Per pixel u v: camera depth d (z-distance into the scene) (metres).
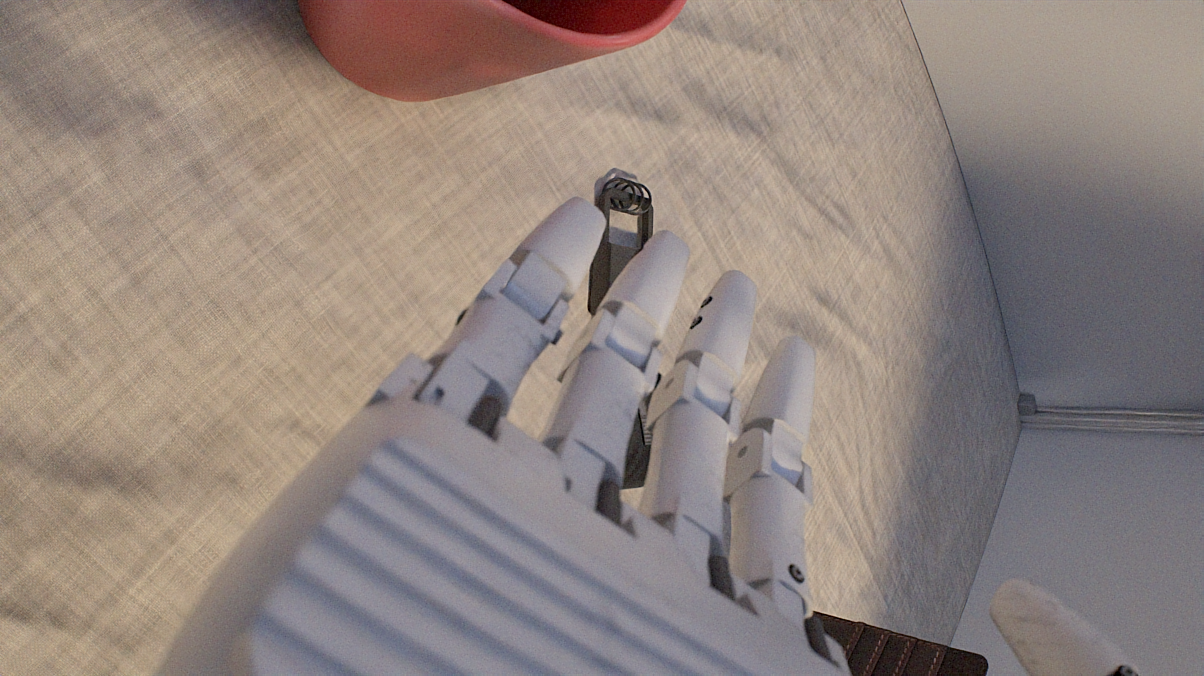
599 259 0.276
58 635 0.146
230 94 0.183
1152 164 0.470
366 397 0.214
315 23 0.186
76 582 0.151
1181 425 0.581
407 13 0.151
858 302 0.438
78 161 0.154
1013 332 0.674
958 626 0.587
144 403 0.167
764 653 0.069
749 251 0.355
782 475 0.128
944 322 0.548
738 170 0.351
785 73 0.386
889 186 0.478
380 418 0.065
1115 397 0.638
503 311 0.104
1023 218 0.583
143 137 0.166
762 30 0.372
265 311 0.192
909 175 0.505
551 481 0.074
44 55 0.145
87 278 0.157
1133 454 0.610
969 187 0.599
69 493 0.152
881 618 0.468
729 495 0.126
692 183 0.325
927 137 0.537
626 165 0.295
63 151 0.151
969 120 0.555
